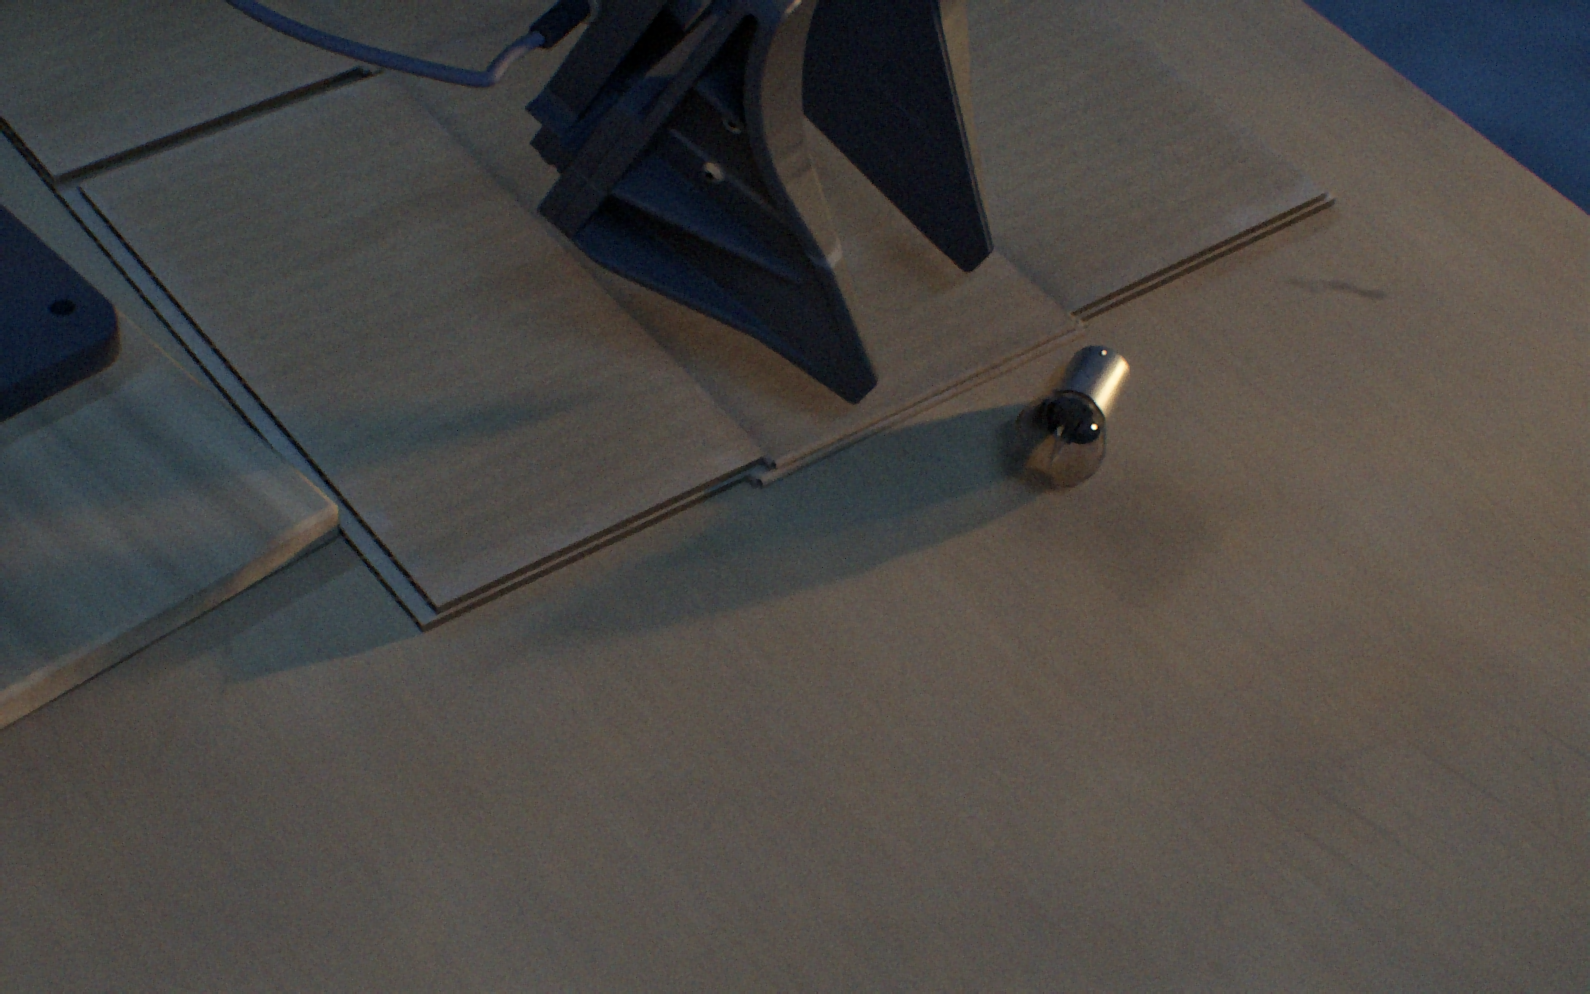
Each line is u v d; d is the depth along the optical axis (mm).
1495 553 703
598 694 652
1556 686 674
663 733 646
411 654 657
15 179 761
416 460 689
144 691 644
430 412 701
